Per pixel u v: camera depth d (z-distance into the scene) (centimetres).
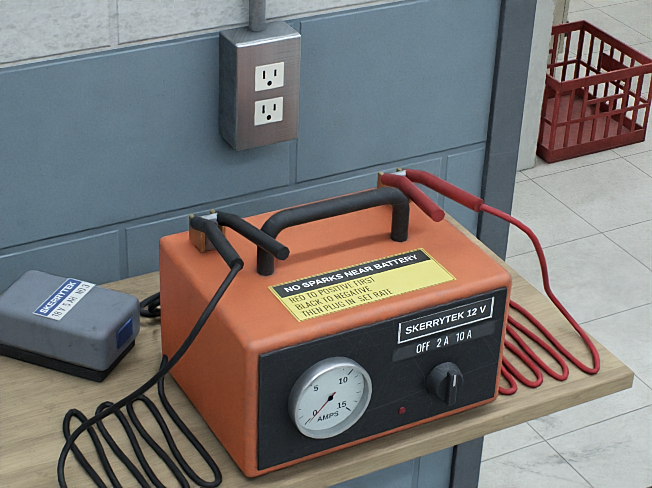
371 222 137.2
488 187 174.6
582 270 341.4
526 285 157.6
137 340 145.9
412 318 126.1
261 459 125.5
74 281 143.3
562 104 418.0
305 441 127.1
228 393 125.5
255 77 146.1
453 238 135.2
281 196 160.9
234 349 121.8
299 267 129.8
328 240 134.0
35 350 139.9
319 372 122.0
